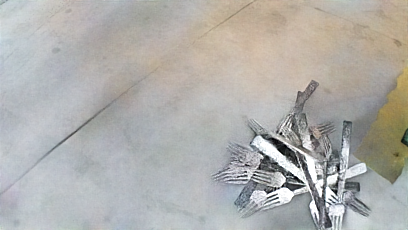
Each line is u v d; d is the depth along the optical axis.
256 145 0.537
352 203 0.537
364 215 0.520
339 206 0.526
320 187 0.549
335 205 0.527
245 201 0.513
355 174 0.541
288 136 0.572
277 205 0.537
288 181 0.540
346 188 0.543
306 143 0.543
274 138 0.562
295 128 0.593
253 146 0.538
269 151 0.536
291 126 0.594
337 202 0.525
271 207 0.534
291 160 0.576
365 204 0.533
